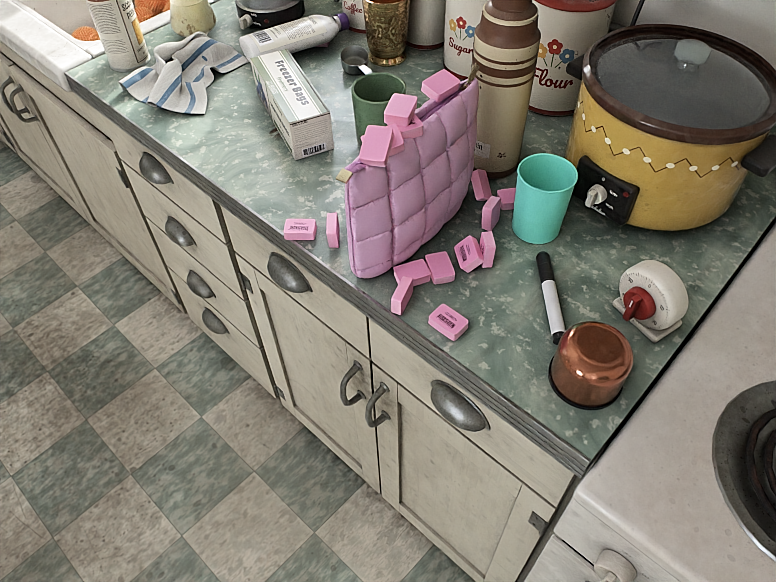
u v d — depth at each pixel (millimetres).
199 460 1617
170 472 1597
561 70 948
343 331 989
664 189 765
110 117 1092
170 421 1690
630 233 846
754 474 620
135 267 2047
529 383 703
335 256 830
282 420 1687
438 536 1314
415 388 922
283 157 962
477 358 725
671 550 588
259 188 918
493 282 796
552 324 736
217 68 1099
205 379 1772
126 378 1778
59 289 1994
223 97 1069
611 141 764
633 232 847
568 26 893
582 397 666
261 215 882
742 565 577
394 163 689
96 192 1703
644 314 703
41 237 2146
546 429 665
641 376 705
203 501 1548
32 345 1857
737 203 880
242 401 1726
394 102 703
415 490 1246
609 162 783
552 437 664
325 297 959
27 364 1814
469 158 819
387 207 714
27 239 2141
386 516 1517
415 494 1262
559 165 806
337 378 1173
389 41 1078
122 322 1905
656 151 731
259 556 1462
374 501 1541
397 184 708
